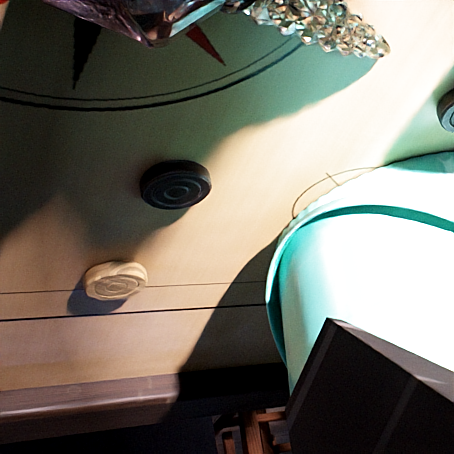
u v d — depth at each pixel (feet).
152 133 1.174
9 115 1.067
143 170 1.242
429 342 1.249
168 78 1.087
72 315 1.567
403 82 1.232
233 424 7.563
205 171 1.266
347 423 0.216
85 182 1.229
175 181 1.241
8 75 1.008
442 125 1.312
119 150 1.186
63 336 1.632
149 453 3.624
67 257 1.391
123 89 1.082
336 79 1.182
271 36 1.072
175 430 3.789
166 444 3.715
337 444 0.218
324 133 1.287
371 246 1.351
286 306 1.474
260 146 1.270
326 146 1.319
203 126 1.191
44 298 1.486
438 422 0.180
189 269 1.541
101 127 1.134
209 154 1.252
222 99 1.152
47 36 0.972
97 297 1.477
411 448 0.187
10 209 1.236
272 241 1.537
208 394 1.965
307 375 0.244
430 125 1.350
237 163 1.292
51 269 1.409
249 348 1.947
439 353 1.238
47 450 3.278
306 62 1.133
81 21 0.966
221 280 1.614
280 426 10.251
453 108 1.278
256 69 1.118
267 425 8.818
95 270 1.428
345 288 1.344
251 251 1.547
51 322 1.570
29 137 1.112
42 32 0.965
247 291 1.687
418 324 1.265
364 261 1.345
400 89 1.244
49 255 1.371
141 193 1.249
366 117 1.282
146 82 1.082
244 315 1.782
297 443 0.239
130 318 1.645
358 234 1.371
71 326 1.606
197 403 1.980
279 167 1.334
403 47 1.163
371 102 1.252
